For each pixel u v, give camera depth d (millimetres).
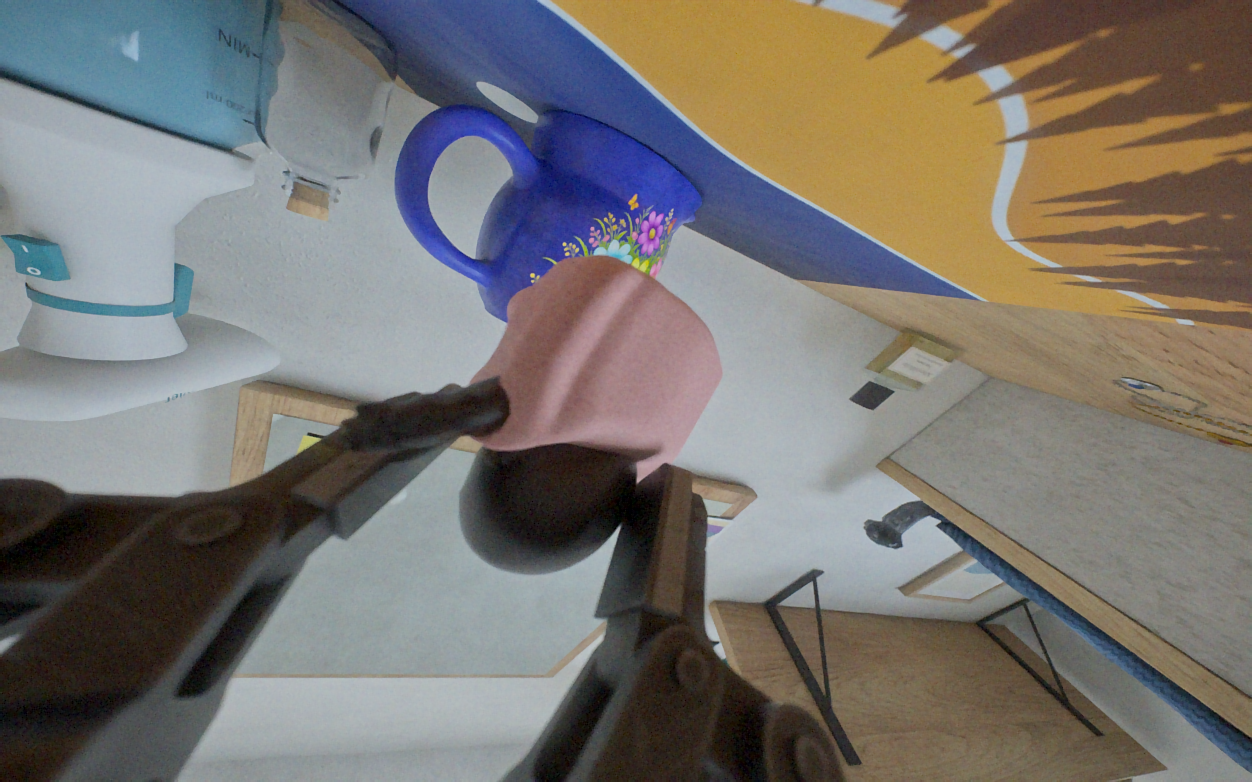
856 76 65
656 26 73
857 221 129
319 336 296
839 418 434
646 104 107
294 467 52
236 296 271
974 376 424
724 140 110
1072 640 885
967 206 92
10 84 111
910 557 672
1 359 164
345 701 701
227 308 275
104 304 168
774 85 76
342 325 294
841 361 384
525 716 888
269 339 292
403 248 268
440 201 254
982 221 96
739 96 85
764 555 596
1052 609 360
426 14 108
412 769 886
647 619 54
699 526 73
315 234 255
